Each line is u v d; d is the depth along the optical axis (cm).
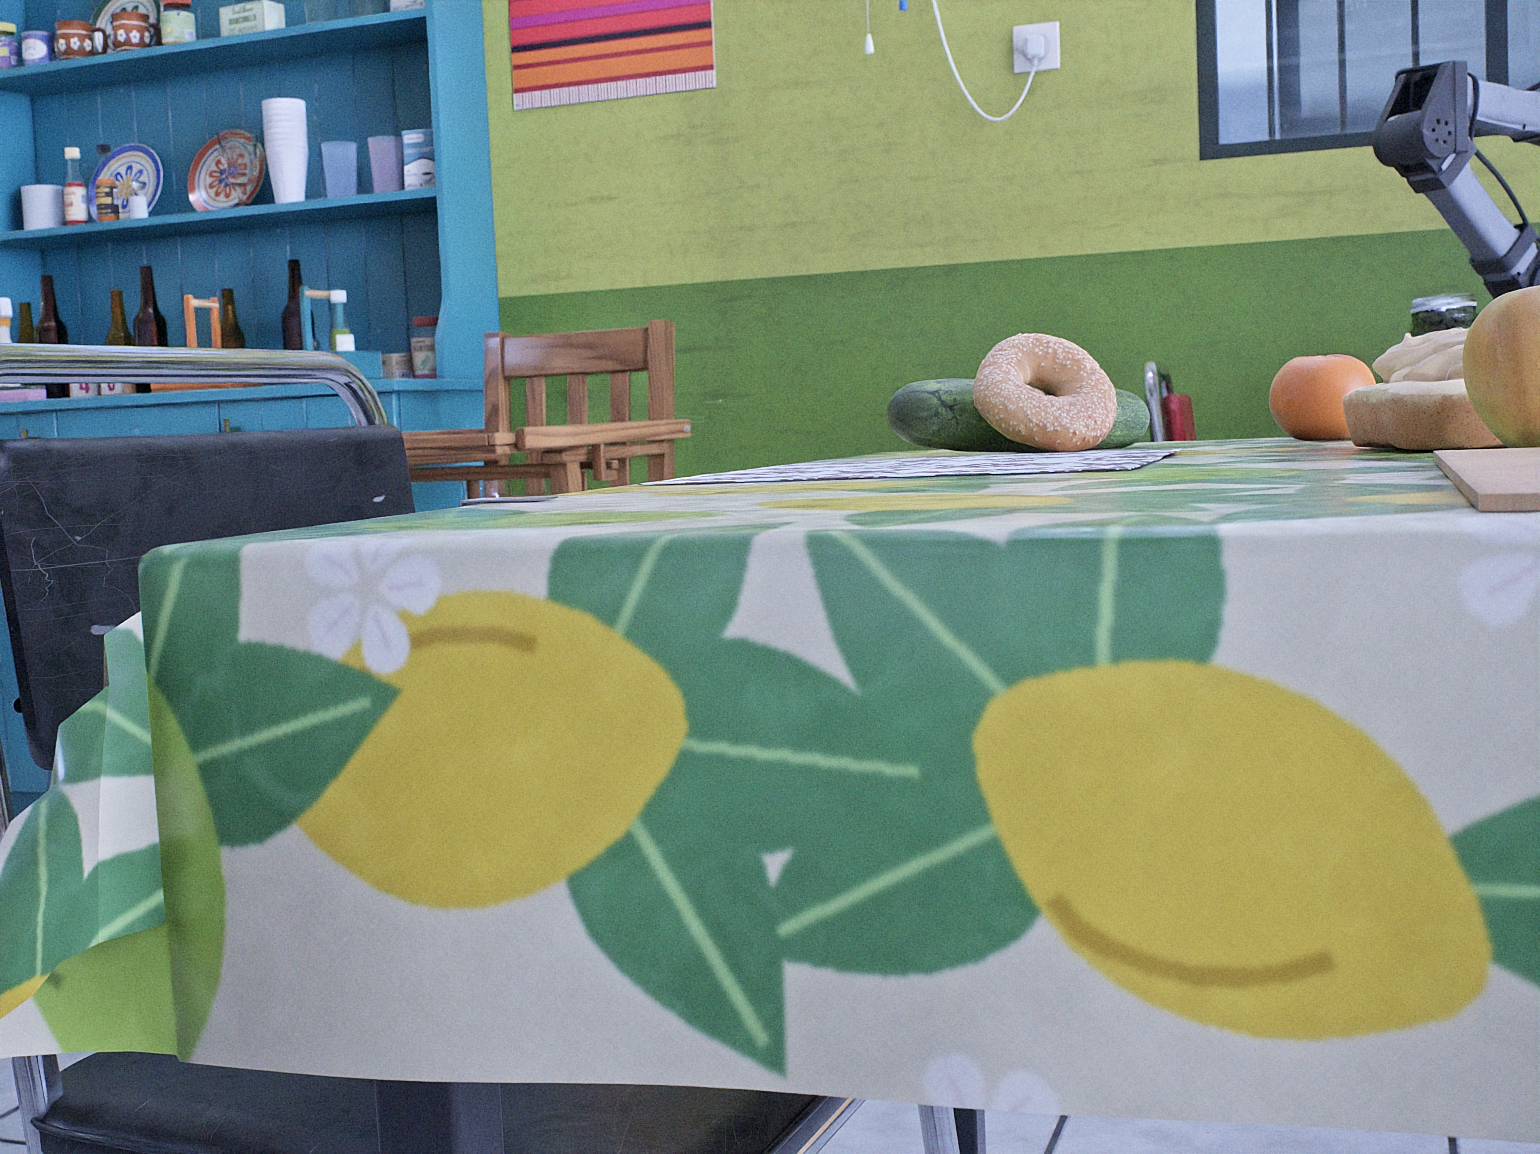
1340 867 38.2
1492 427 68.4
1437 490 48.3
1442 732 37.4
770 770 42.7
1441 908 37.6
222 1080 86.3
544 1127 78.8
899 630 41.5
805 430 333.5
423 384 322.2
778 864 42.6
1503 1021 37.2
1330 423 102.5
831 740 42.1
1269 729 38.6
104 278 383.7
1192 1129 181.8
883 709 41.6
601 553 44.3
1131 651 39.6
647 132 338.5
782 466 95.2
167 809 49.6
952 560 41.1
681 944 43.7
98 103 379.7
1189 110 303.7
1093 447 105.7
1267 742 38.6
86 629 88.4
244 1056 49.1
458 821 45.6
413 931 46.2
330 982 47.4
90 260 384.5
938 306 322.3
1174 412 246.2
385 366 345.8
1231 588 38.9
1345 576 38.1
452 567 45.7
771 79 329.0
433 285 355.8
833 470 83.5
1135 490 55.5
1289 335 301.7
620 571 44.0
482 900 45.4
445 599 45.7
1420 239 292.9
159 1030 50.5
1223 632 38.9
